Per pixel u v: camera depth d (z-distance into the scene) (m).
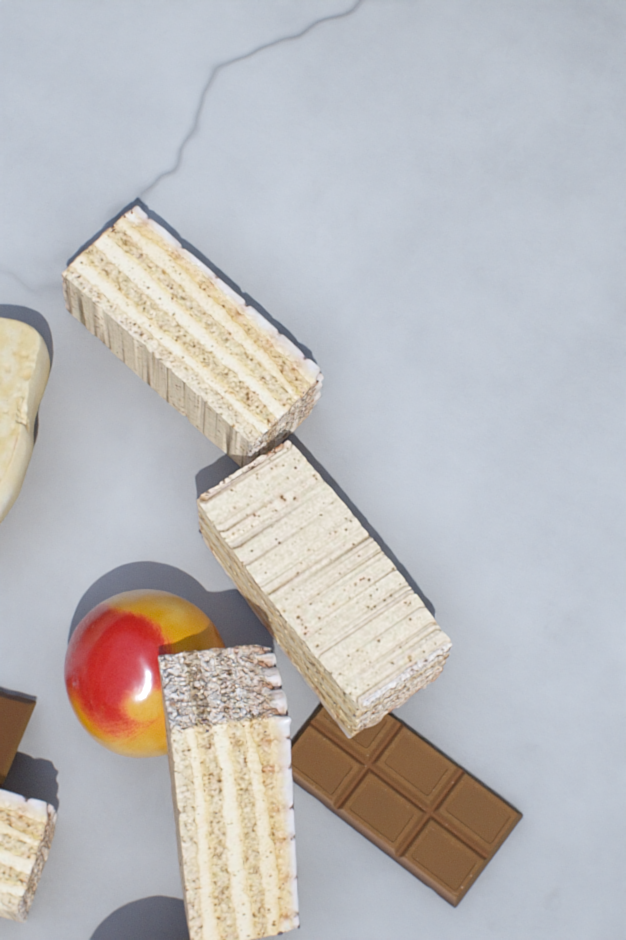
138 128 0.991
